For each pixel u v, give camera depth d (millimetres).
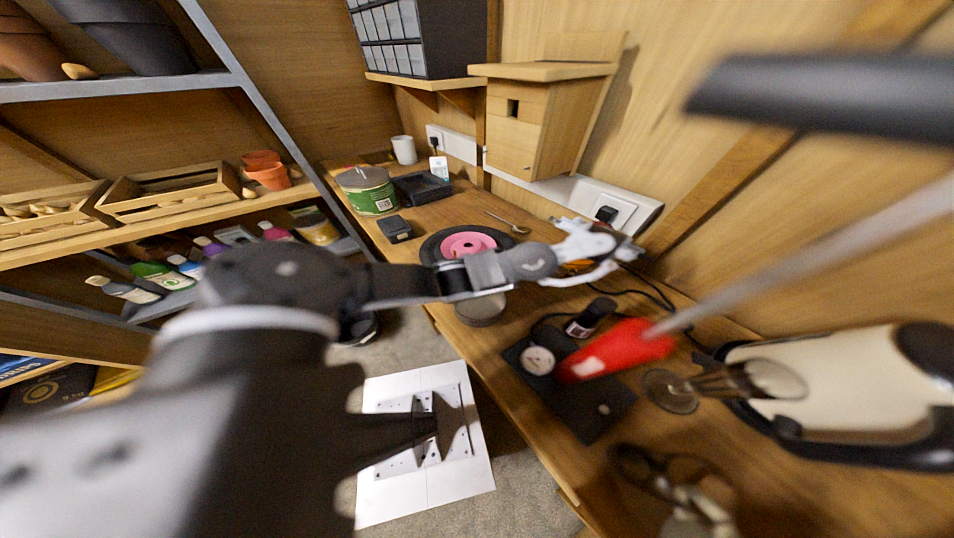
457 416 661
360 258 1642
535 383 370
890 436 237
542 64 379
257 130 973
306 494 124
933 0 195
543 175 492
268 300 174
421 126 1090
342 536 142
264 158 898
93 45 668
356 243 1201
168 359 134
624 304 490
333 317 209
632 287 524
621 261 634
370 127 1179
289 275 197
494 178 873
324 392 160
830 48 68
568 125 421
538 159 447
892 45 62
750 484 289
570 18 425
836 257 89
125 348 904
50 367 756
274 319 162
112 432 94
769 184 349
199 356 135
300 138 1066
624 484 291
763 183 353
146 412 99
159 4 600
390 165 1093
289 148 742
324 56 917
